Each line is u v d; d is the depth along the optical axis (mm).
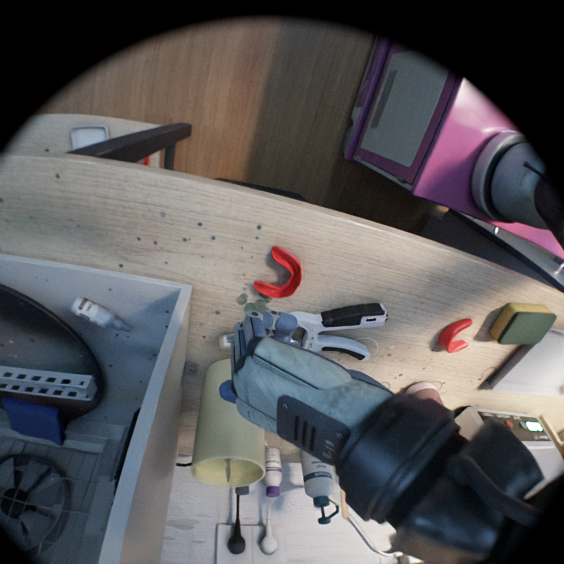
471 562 86
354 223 327
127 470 185
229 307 399
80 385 405
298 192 1086
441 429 109
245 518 637
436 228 1118
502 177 434
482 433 100
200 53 764
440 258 361
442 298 404
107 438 536
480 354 491
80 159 269
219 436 360
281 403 148
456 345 458
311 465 636
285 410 148
